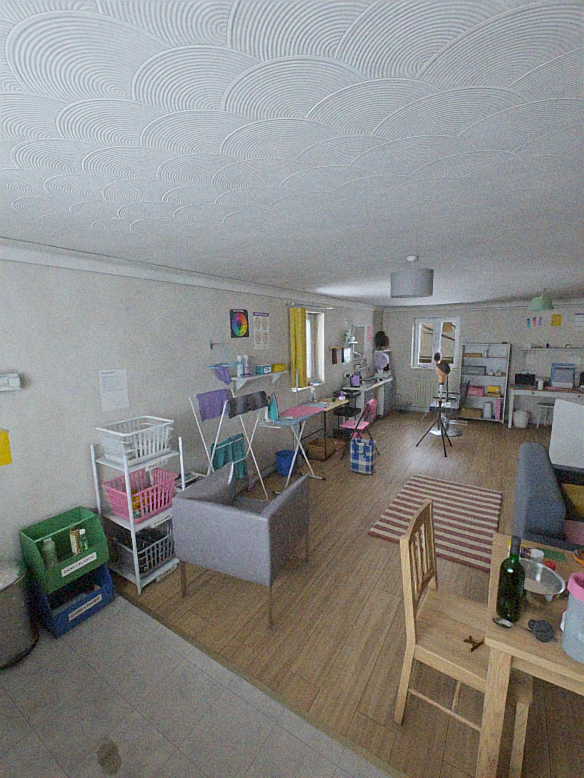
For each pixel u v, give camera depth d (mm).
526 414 6019
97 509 2454
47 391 2127
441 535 2916
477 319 6642
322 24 591
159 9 556
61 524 2223
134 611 2160
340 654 1849
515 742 1214
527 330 6236
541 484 2086
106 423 2467
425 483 3928
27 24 573
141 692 1658
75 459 2300
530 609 1208
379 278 3469
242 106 808
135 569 2274
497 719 1139
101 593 2174
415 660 1805
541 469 2311
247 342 3748
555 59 669
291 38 619
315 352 5415
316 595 2278
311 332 5320
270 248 2183
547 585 1266
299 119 862
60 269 2137
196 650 1885
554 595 1156
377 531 2988
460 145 991
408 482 3954
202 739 1457
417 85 744
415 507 3394
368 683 1689
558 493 1974
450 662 1323
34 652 1872
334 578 2435
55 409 2173
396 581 2393
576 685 1016
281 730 1489
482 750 1183
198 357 3166
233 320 3529
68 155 1008
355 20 584
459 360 6921
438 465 4465
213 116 844
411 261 2484
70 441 2265
